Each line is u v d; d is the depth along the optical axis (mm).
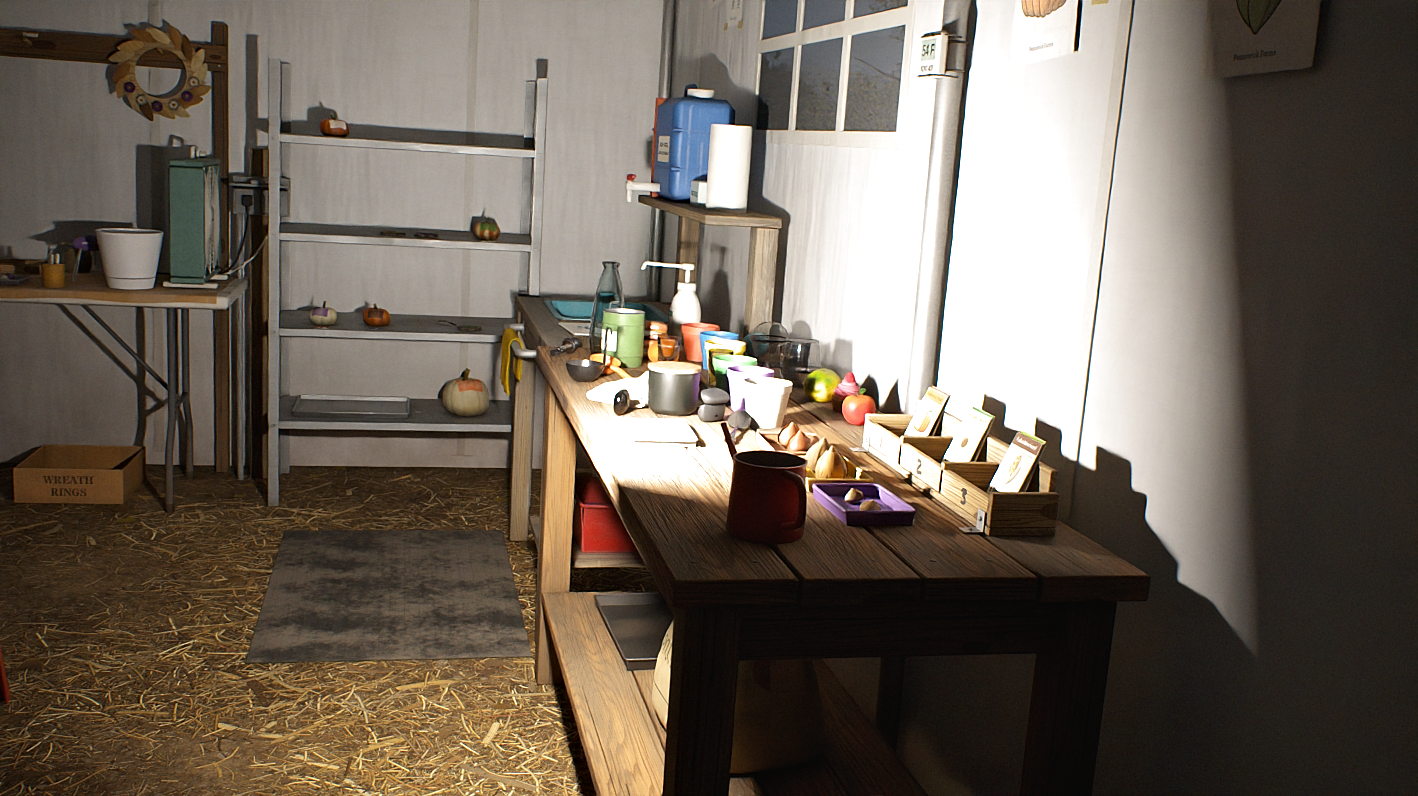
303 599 3664
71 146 4638
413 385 5066
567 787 2719
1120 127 1854
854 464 2064
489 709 3060
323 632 3440
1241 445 1586
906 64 2654
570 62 4947
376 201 4896
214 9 4646
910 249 2634
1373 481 1365
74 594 3603
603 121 5014
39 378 4767
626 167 5066
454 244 4497
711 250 4320
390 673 3224
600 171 5050
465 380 4759
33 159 4617
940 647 1685
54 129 4614
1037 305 2092
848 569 1610
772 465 1772
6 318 4702
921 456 2029
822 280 3165
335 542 4179
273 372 4449
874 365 2812
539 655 3197
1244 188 1588
